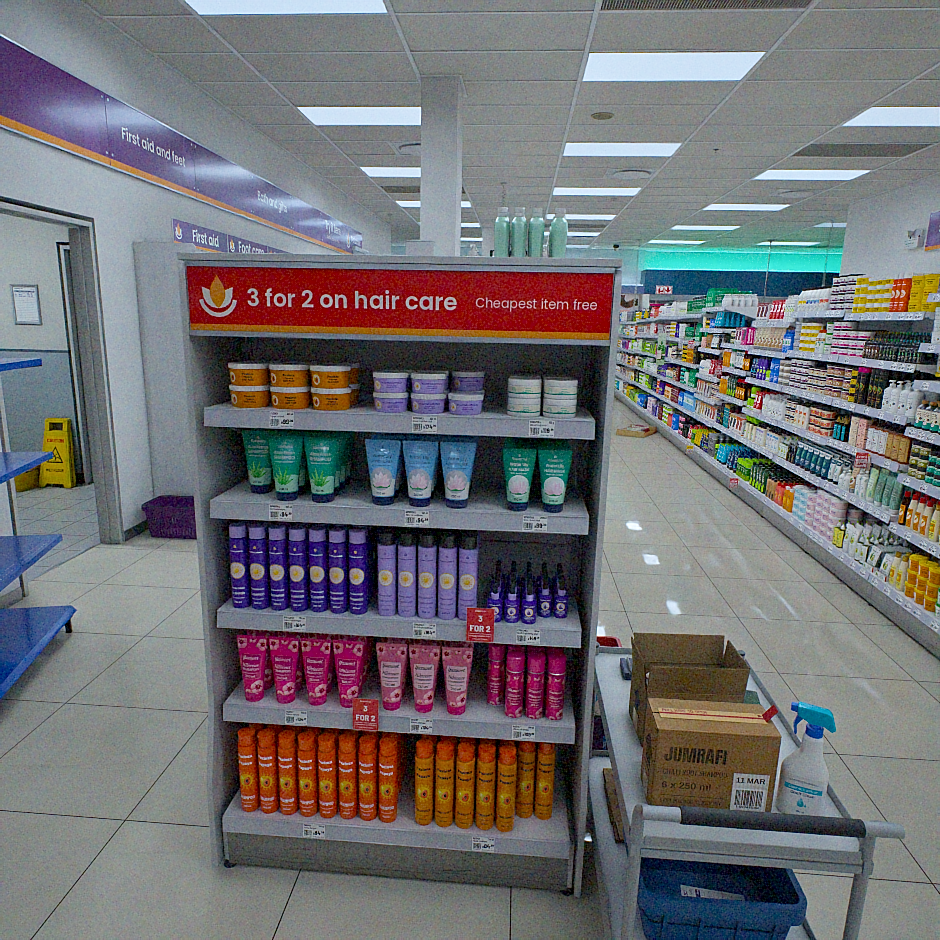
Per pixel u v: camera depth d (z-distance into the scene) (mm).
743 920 1462
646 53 4584
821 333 4845
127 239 4595
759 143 6814
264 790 1885
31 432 6161
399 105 5835
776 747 1367
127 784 2290
